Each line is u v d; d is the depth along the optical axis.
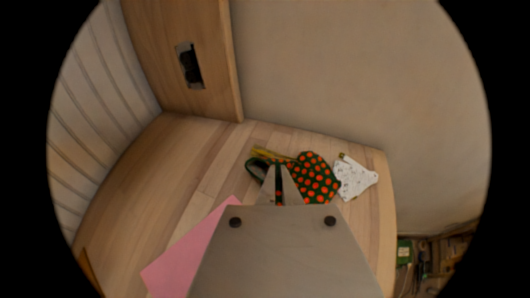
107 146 0.197
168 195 0.187
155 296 0.081
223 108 0.271
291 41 0.162
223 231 0.052
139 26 0.143
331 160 0.230
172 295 0.090
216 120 0.305
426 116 0.147
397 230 0.629
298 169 0.199
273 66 0.202
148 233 0.141
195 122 0.304
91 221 0.119
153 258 0.118
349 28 0.121
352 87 0.182
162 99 0.309
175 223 0.159
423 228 0.516
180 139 0.268
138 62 0.220
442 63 0.078
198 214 0.171
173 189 0.194
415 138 0.187
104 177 0.192
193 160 0.233
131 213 0.156
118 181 0.192
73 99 0.090
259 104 0.270
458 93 0.083
